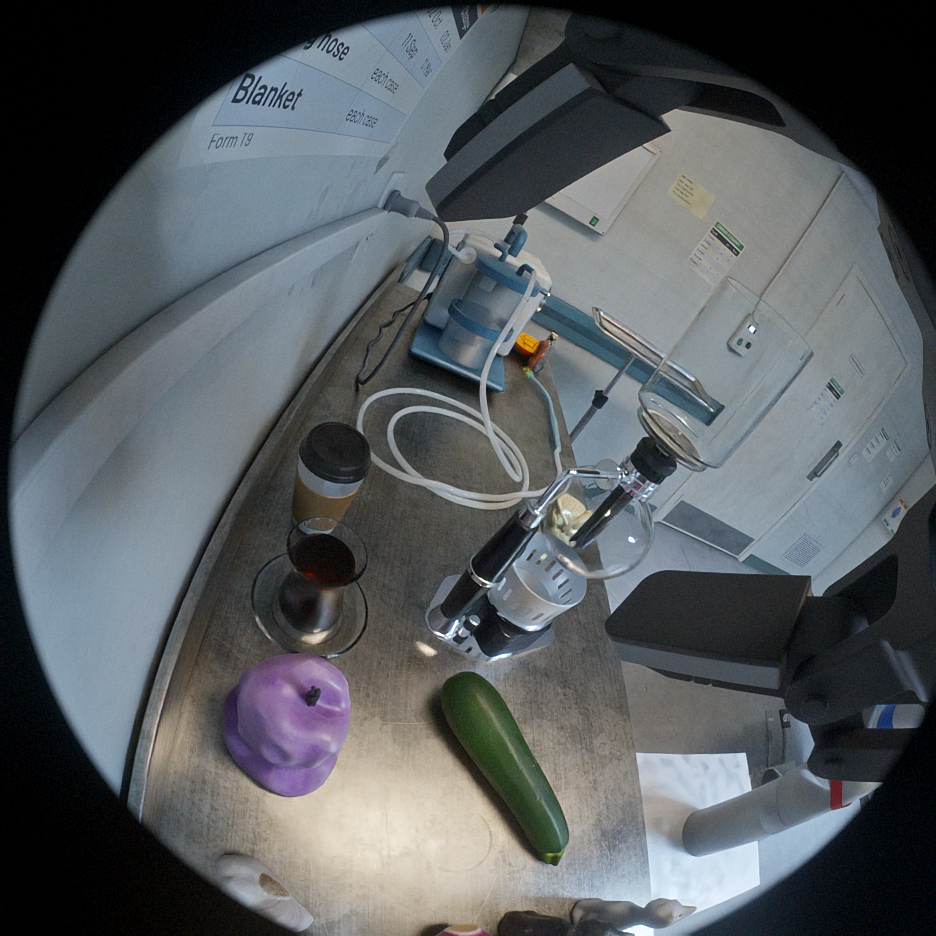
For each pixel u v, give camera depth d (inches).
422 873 8.98
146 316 4.15
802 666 1.99
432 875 9.04
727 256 64.82
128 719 6.21
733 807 16.43
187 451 7.96
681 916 6.72
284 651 12.46
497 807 11.84
